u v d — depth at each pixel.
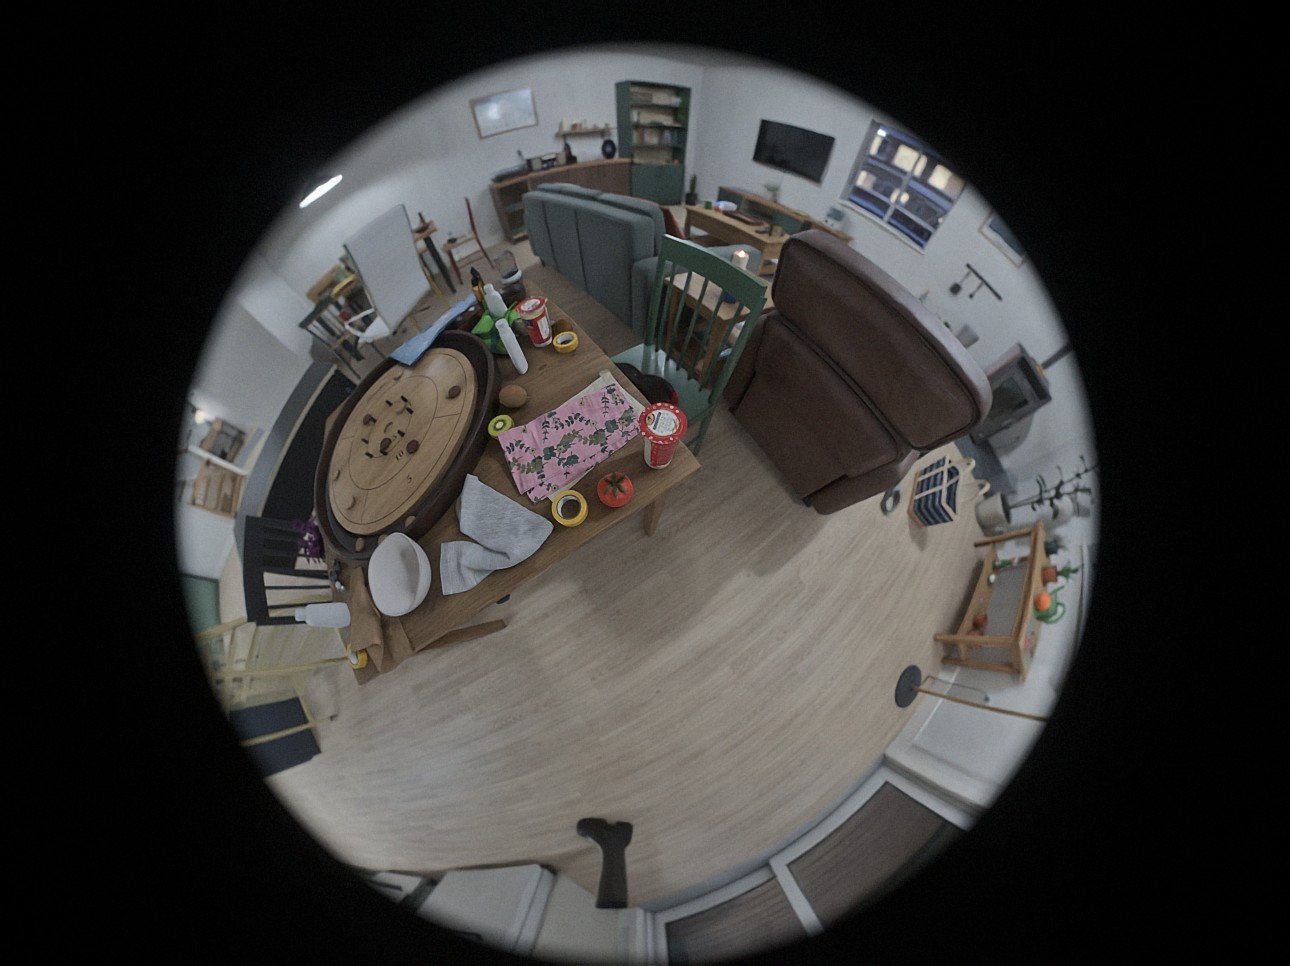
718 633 1.039
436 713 0.889
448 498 0.421
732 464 1.266
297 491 0.623
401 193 1.006
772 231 1.348
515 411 0.495
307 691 0.784
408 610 0.315
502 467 0.458
